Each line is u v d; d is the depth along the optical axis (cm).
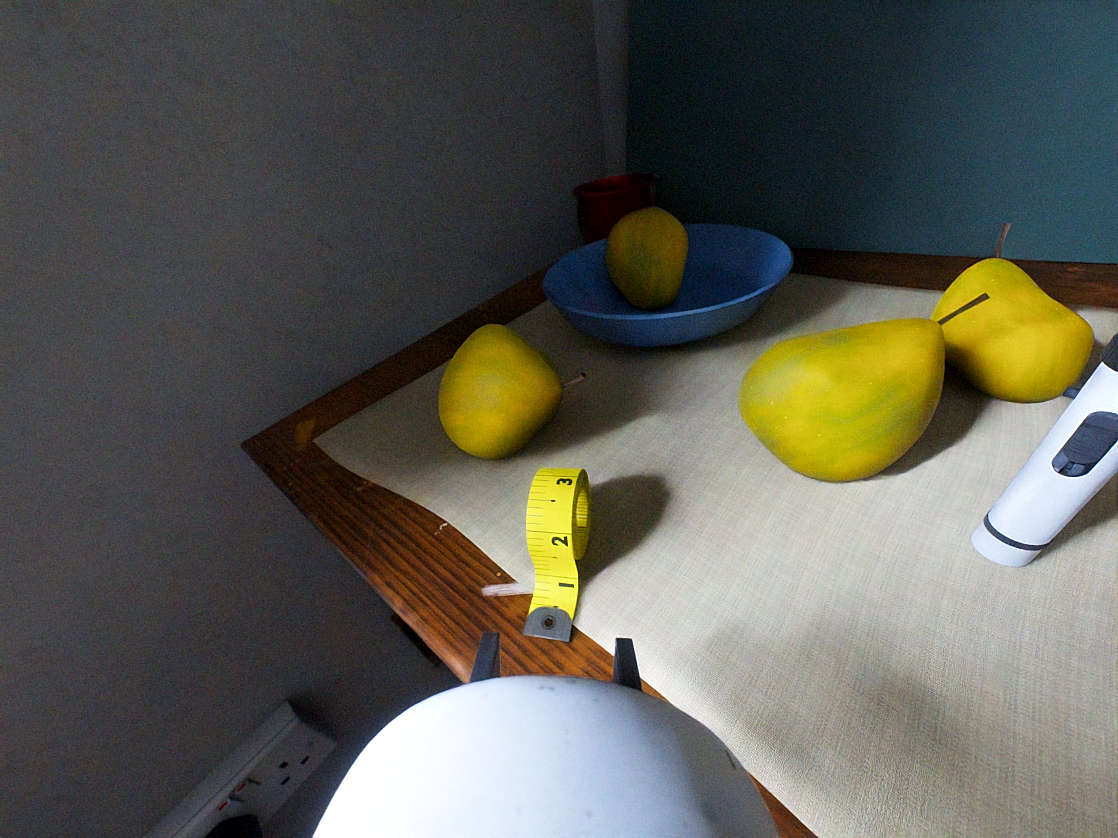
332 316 37.7
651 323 26.8
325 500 25.4
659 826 5.1
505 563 19.6
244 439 35.3
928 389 17.0
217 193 29.5
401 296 42.2
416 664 60.7
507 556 19.9
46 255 24.7
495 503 22.6
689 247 39.4
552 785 5.4
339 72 32.7
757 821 5.9
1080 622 14.0
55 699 31.0
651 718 6.7
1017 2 28.1
